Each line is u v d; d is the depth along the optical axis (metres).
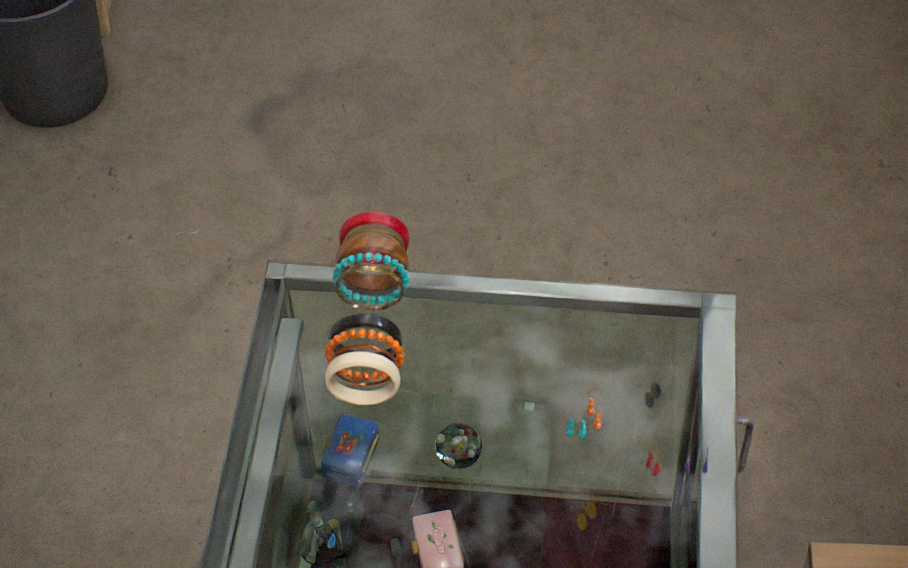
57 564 2.827
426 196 3.337
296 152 3.422
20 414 3.024
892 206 3.291
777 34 3.611
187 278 3.217
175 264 3.240
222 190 3.360
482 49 3.603
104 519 2.881
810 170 3.357
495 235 3.268
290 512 2.881
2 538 2.862
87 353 3.108
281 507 2.888
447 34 3.635
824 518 2.849
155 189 3.366
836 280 3.177
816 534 2.829
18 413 3.026
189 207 3.333
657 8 3.673
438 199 3.331
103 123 3.488
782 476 2.903
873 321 3.113
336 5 3.704
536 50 3.597
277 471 2.934
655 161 3.383
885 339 3.086
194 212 3.324
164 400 3.037
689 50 3.586
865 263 3.201
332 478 2.042
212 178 3.382
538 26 3.645
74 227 3.307
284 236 3.279
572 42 3.610
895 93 3.489
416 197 3.336
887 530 2.831
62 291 3.204
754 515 2.855
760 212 3.289
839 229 3.257
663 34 3.620
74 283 3.216
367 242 1.767
